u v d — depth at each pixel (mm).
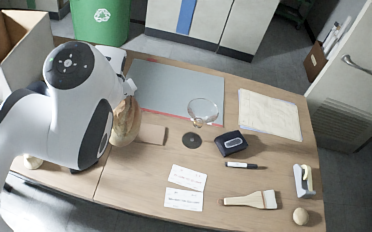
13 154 289
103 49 424
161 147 910
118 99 421
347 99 1614
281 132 1078
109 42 2260
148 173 834
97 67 281
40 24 871
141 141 902
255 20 2262
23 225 1211
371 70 1367
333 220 1669
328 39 2593
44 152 291
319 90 1606
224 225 769
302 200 880
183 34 2528
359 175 2015
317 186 934
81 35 2153
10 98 287
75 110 279
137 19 2822
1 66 677
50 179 733
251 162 948
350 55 1326
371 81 1435
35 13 903
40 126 283
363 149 2253
